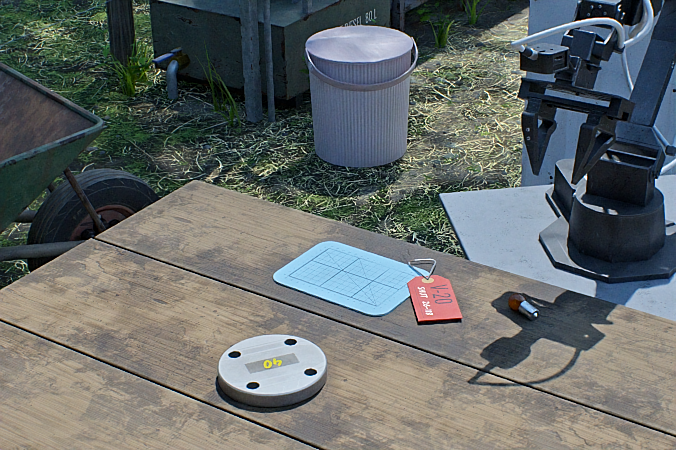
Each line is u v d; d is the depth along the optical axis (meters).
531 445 1.429
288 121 4.263
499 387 1.526
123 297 1.724
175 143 4.128
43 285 1.756
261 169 3.947
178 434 1.460
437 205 3.714
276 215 1.921
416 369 1.562
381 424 1.468
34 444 1.449
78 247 1.847
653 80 1.887
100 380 1.556
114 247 1.845
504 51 4.789
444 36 4.823
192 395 1.526
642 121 1.870
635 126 1.865
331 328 1.646
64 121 2.823
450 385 1.532
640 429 1.450
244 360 1.554
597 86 2.974
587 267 1.855
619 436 1.440
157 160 4.019
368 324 1.653
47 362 1.592
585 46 1.622
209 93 4.490
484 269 1.769
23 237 3.584
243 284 1.747
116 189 3.110
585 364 1.564
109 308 1.700
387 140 3.926
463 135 4.137
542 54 1.563
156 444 1.444
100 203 3.098
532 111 1.674
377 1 4.596
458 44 4.864
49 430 1.471
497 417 1.475
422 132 4.154
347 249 1.820
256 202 1.960
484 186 3.814
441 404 1.499
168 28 4.459
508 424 1.463
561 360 1.573
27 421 1.487
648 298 1.795
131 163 4.004
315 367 1.538
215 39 4.358
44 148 2.649
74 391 1.537
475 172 3.898
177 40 4.458
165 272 1.780
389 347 1.606
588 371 1.551
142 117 4.318
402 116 3.941
